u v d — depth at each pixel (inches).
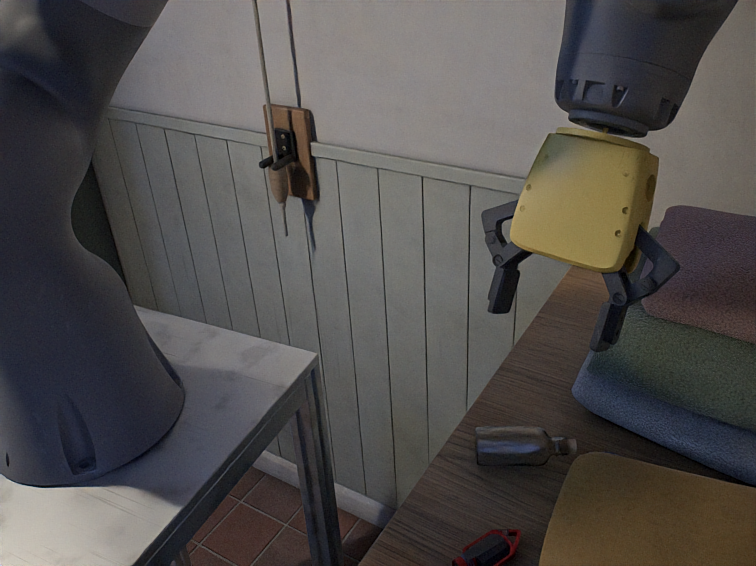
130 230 69.07
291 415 37.10
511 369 33.27
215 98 54.63
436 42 42.37
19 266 26.31
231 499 73.05
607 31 19.92
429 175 46.60
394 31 43.55
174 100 57.25
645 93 19.95
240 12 49.35
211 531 69.80
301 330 61.97
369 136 48.35
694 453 27.12
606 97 20.18
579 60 20.58
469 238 47.65
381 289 54.27
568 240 21.64
